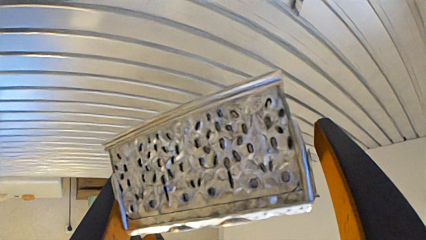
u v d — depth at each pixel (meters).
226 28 0.186
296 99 0.310
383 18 0.087
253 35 0.187
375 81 0.180
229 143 0.052
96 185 1.410
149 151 0.067
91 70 0.280
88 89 0.338
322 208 0.608
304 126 0.392
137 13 0.186
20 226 1.667
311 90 0.267
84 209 1.783
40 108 0.379
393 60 0.125
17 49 0.219
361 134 0.354
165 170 0.065
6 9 0.154
